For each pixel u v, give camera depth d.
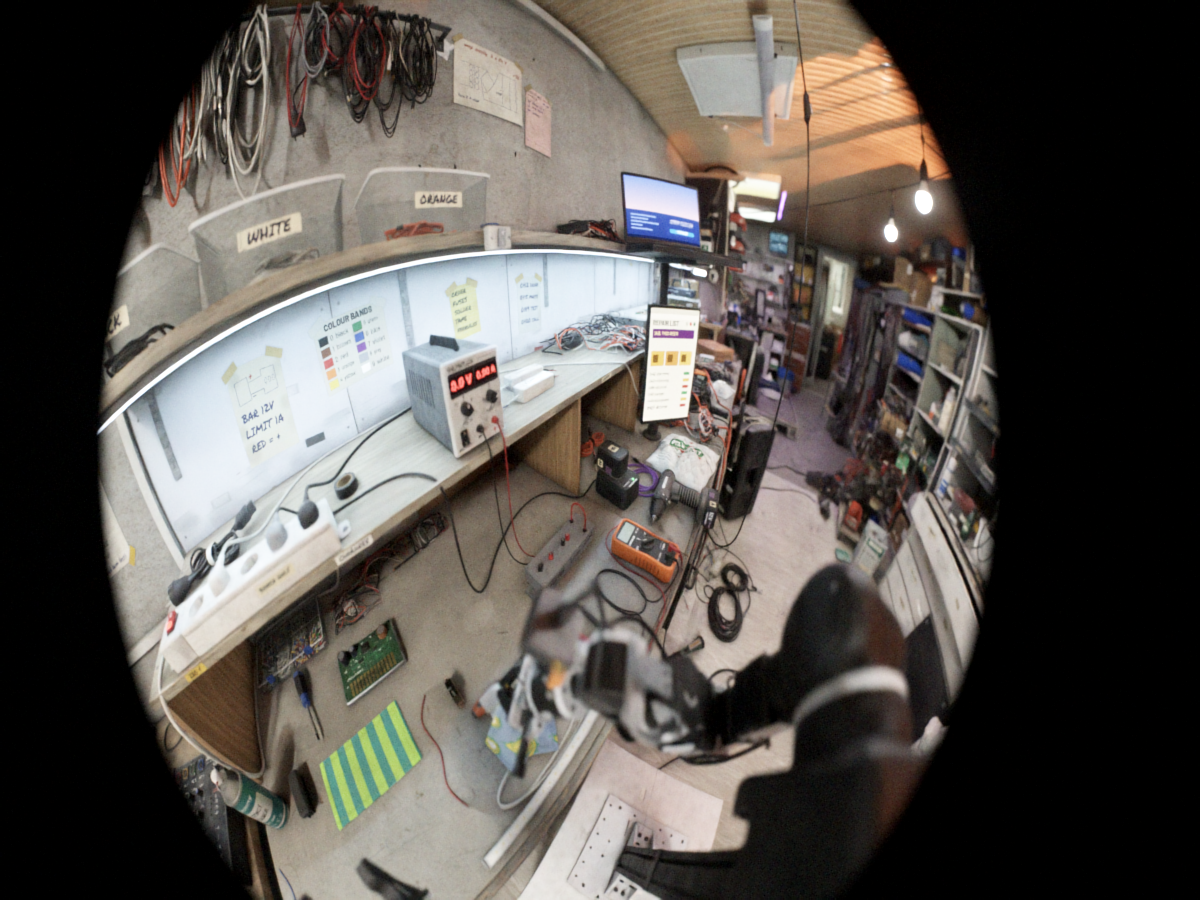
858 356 1.992
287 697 0.350
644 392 0.979
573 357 0.992
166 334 0.103
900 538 1.004
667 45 0.686
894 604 0.717
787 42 0.360
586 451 1.055
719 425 1.218
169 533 0.202
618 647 0.217
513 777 0.341
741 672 0.216
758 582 1.382
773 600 1.259
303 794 0.211
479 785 0.327
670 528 0.761
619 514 0.825
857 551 1.172
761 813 0.084
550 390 0.752
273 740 0.267
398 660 0.476
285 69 0.189
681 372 0.961
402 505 0.414
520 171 0.796
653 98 1.138
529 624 0.191
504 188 0.773
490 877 0.215
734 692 0.220
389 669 0.457
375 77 0.351
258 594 0.226
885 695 0.054
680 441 1.010
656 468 0.989
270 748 0.251
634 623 0.556
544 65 0.693
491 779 0.337
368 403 0.626
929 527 0.509
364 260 0.326
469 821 0.280
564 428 0.843
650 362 0.933
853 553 1.249
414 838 0.241
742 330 2.710
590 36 0.718
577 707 0.232
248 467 0.387
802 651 0.132
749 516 1.822
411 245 0.379
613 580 0.650
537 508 0.868
